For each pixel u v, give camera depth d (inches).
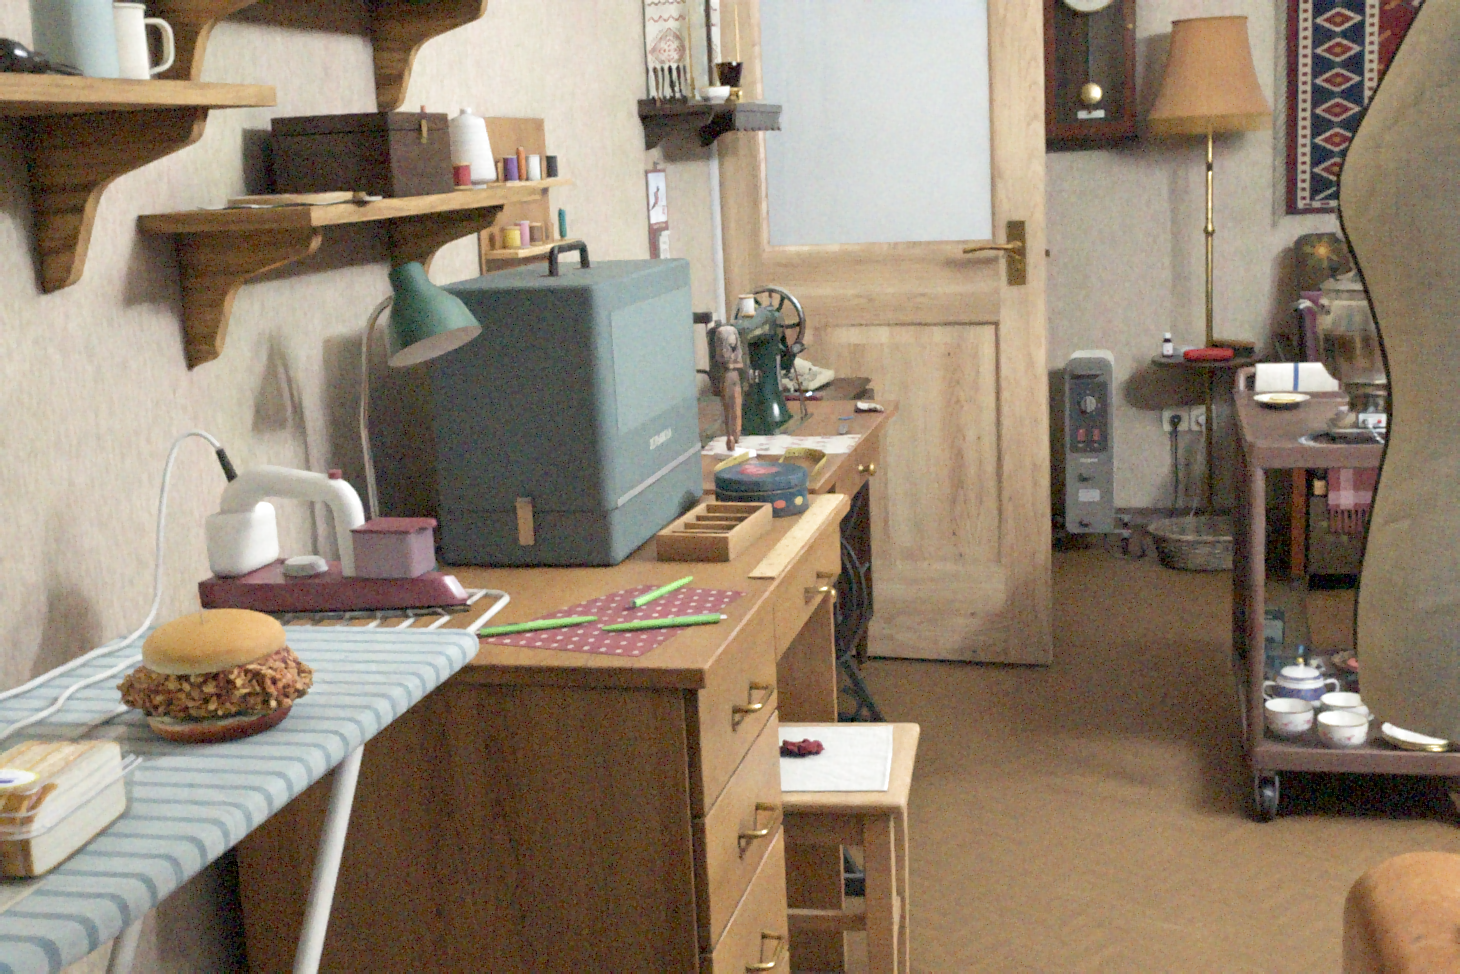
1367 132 55.98
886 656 174.57
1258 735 127.76
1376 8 209.60
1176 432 224.03
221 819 46.22
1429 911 87.14
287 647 55.05
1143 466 227.06
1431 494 56.10
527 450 88.84
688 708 72.40
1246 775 138.93
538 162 116.71
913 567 171.84
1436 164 53.43
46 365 67.66
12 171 65.69
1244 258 219.29
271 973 79.13
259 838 77.91
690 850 73.28
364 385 86.96
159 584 67.07
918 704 160.31
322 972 78.51
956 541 170.03
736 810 78.50
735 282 172.15
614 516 88.72
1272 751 127.65
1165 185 219.75
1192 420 224.19
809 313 170.30
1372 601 58.15
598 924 74.91
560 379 87.71
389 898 76.99
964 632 171.39
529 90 119.97
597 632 76.99
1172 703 157.09
